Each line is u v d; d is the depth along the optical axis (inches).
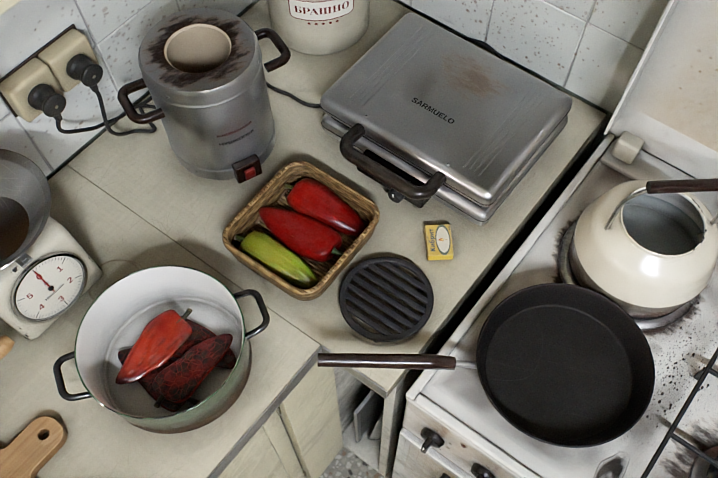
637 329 38.65
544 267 43.04
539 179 45.46
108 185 45.03
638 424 38.76
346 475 69.78
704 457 36.48
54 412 38.50
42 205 35.93
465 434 38.13
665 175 45.66
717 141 41.57
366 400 57.95
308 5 45.89
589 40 44.37
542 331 40.21
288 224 42.14
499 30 48.41
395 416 47.82
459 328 40.85
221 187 45.02
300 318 41.06
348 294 41.01
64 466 37.23
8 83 38.06
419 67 44.29
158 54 38.42
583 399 38.47
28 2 36.99
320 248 41.19
